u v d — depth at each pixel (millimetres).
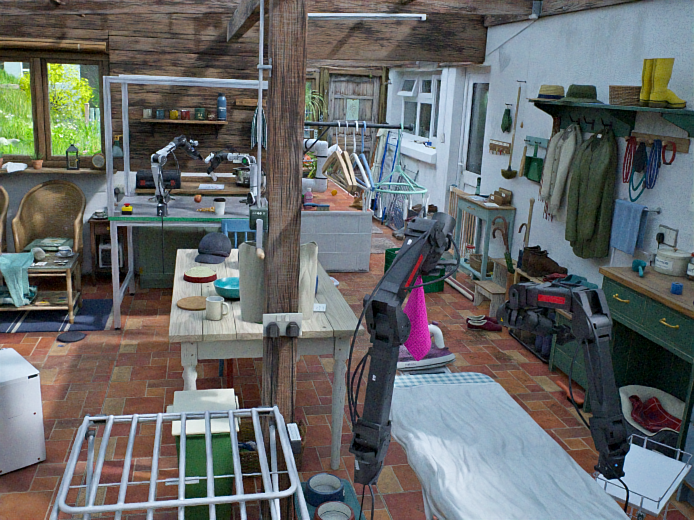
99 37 5643
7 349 3272
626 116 4164
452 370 4446
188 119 5848
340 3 4917
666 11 3885
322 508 2836
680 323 3118
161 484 3033
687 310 3038
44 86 5689
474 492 1529
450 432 1796
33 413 3061
